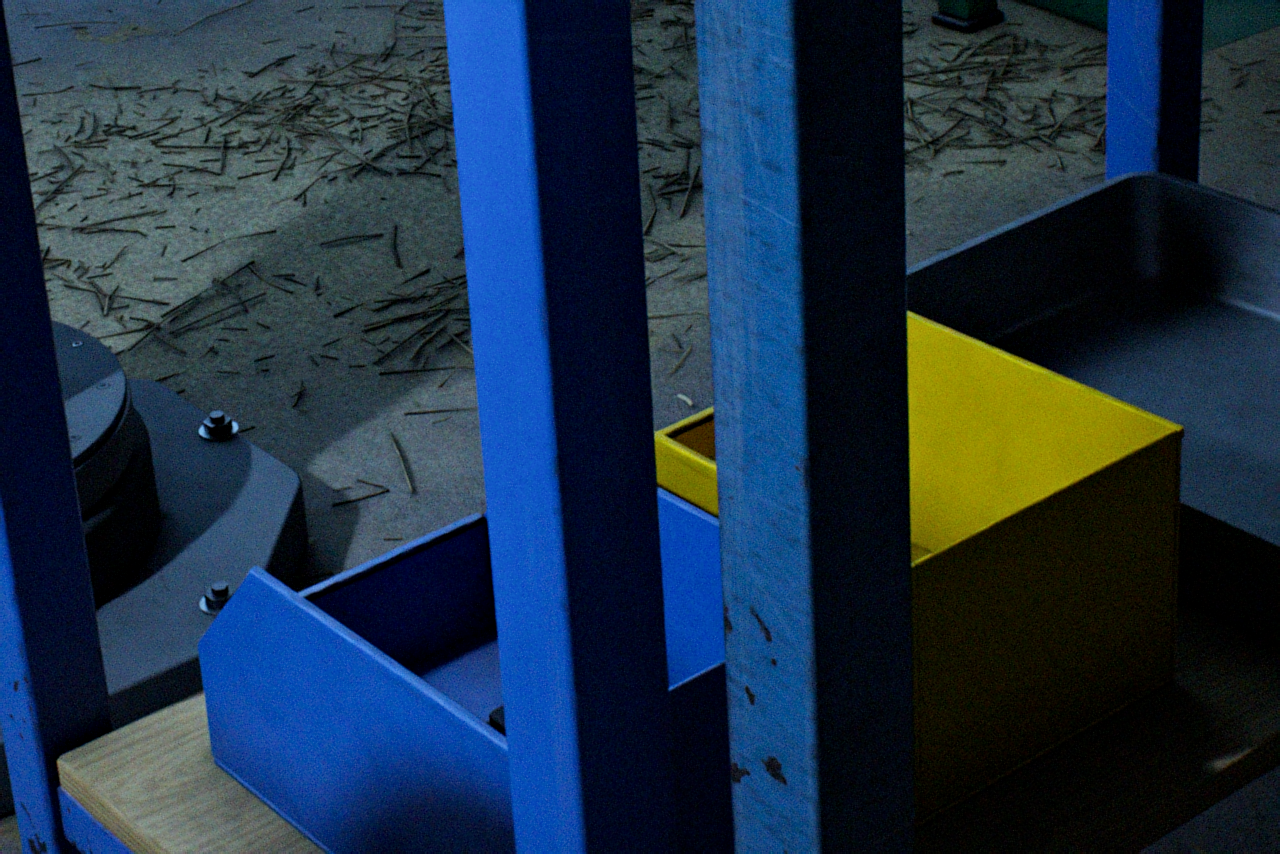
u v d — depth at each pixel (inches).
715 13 28.47
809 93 27.90
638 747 33.96
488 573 50.41
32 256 45.75
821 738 30.94
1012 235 59.23
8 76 44.52
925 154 87.57
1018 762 45.56
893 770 31.84
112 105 98.55
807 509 29.78
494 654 50.01
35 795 49.52
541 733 33.93
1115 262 61.37
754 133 28.54
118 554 64.02
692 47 98.26
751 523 30.66
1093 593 45.39
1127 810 44.36
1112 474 44.77
